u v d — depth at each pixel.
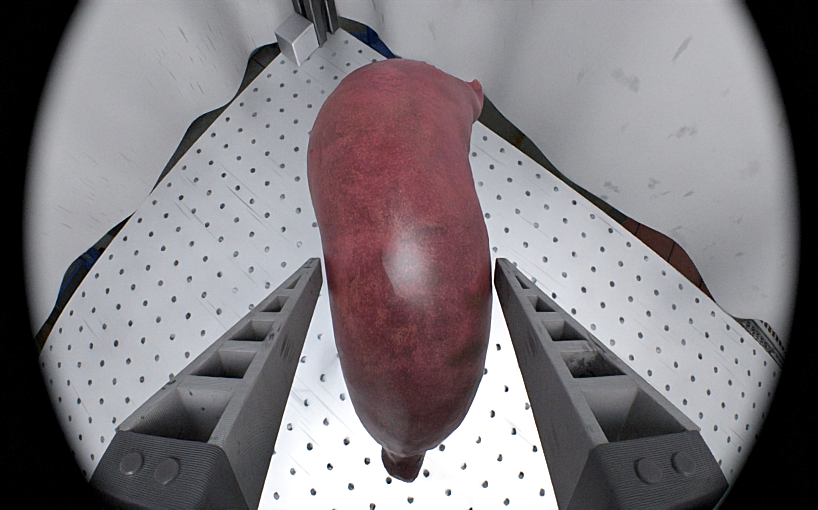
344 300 0.112
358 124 0.117
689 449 0.053
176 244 0.366
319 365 0.333
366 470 0.305
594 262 0.372
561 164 0.395
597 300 0.359
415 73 0.138
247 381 0.070
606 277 0.367
